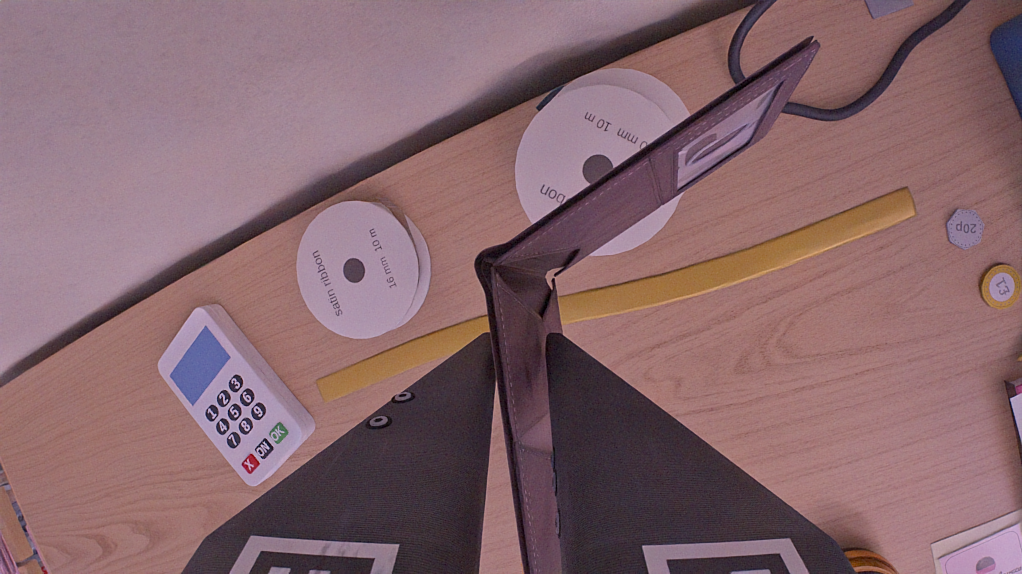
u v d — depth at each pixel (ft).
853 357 0.850
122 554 1.343
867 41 0.777
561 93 0.826
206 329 1.084
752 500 0.218
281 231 1.069
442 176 0.974
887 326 0.830
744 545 0.191
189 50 0.481
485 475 0.274
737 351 0.895
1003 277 0.764
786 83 0.333
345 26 0.564
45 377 1.324
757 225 0.861
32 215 0.638
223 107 0.622
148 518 1.289
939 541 0.846
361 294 0.975
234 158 0.785
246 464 1.101
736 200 0.863
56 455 1.359
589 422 0.286
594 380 0.335
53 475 1.377
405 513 0.212
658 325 0.921
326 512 0.210
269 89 0.630
